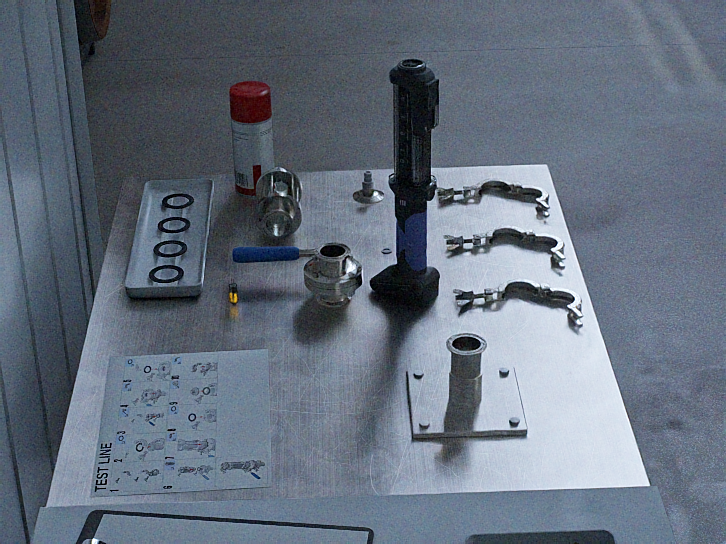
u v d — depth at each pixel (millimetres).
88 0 4076
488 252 2228
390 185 2032
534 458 1790
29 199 2049
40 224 2122
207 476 1770
